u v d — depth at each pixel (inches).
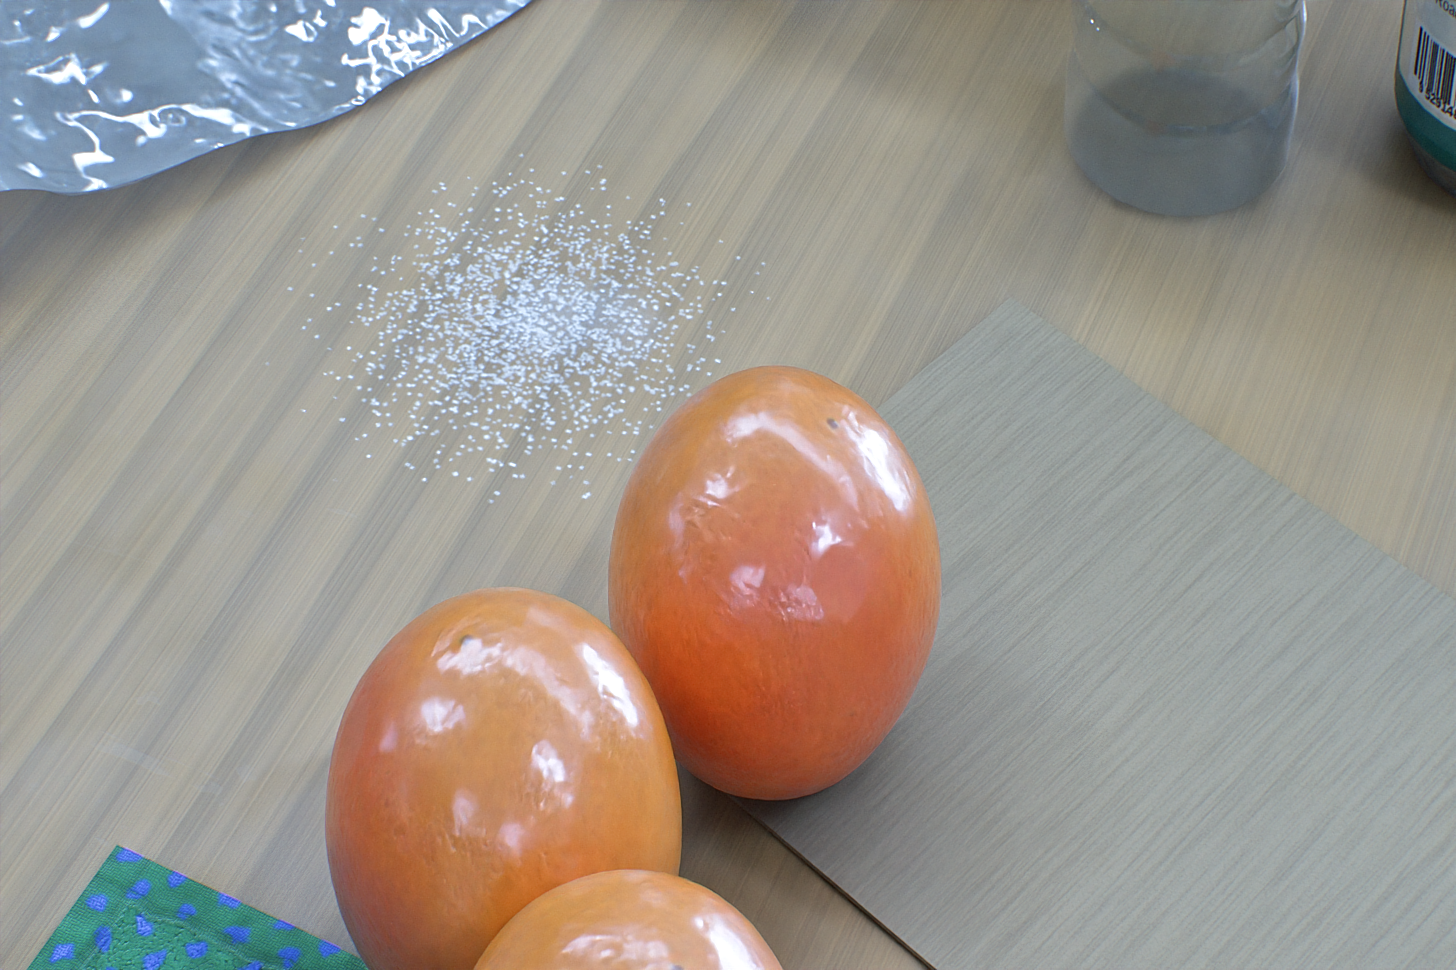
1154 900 27.31
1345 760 28.44
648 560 26.58
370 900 24.83
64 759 28.39
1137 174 34.30
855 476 26.44
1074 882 27.42
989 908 27.23
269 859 27.61
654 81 35.37
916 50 35.81
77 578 29.94
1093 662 29.23
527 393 31.79
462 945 24.52
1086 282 33.06
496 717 24.48
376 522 30.50
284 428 31.40
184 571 30.02
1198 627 29.55
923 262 33.26
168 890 27.23
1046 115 35.01
